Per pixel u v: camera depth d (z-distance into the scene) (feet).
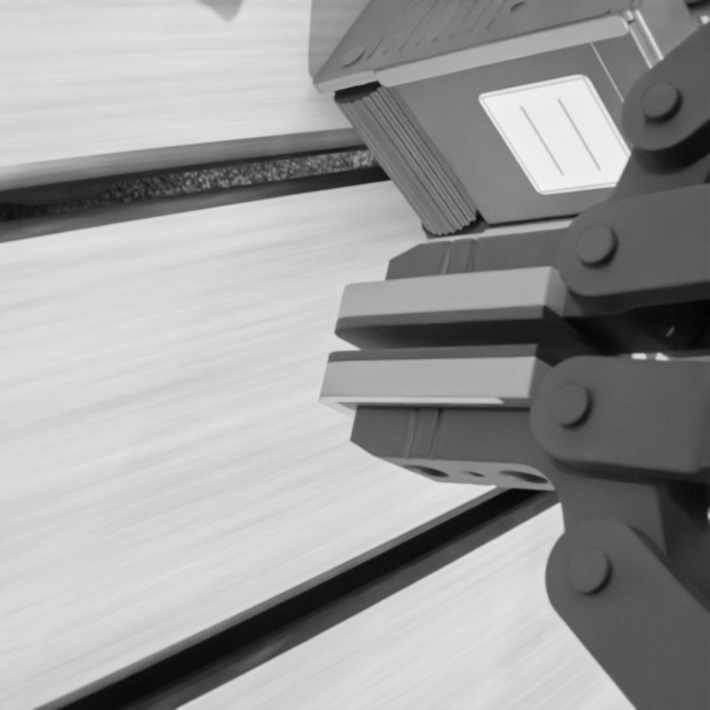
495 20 0.637
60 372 0.590
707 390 0.378
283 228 0.708
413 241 0.797
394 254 0.782
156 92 0.638
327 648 0.730
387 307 0.502
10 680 0.562
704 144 0.425
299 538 0.712
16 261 0.572
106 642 0.606
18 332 0.572
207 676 0.666
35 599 0.575
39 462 0.579
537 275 0.451
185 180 3.746
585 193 0.689
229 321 0.675
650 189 0.443
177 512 0.644
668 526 0.397
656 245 0.413
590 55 0.600
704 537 0.419
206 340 0.662
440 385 0.466
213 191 0.680
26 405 0.575
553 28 0.592
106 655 0.605
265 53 0.699
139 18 0.630
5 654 0.560
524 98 0.647
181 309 0.649
